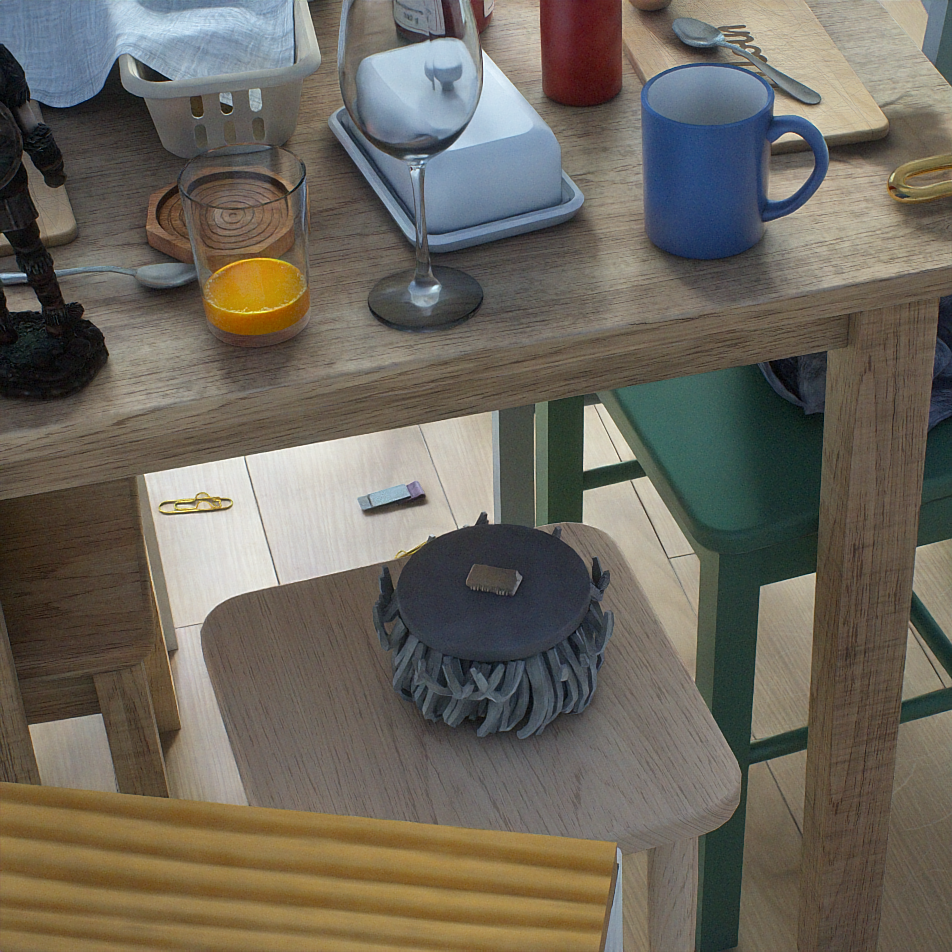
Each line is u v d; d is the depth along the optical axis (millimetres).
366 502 2456
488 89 1495
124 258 1466
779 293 1405
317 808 1508
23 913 995
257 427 1478
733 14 1667
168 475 2514
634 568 2362
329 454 2531
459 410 1509
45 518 1737
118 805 1041
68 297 1434
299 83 1533
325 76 1639
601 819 1490
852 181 1501
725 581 1722
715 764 1524
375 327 1395
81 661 1620
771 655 2253
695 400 1818
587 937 971
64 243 1479
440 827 1023
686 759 1528
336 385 1362
